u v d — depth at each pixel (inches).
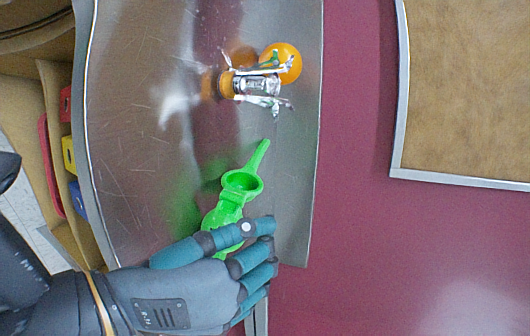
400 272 21.25
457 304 18.86
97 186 5.89
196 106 10.32
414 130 17.42
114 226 6.55
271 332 30.76
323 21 17.67
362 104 19.02
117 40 5.68
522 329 17.20
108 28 5.10
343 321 25.48
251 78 12.14
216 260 5.97
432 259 19.58
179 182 9.80
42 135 17.23
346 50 18.31
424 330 21.45
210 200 12.29
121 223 6.87
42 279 2.98
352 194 21.24
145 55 7.05
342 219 22.18
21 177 20.70
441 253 19.06
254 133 16.79
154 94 7.85
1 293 2.73
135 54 6.61
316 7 17.28
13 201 20.37
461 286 18.25
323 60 18.87
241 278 6.52
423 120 16.94
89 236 18.05
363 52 17.86
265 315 28.06
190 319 5.00
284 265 26.03
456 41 13.48
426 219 19.14
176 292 4.91
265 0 15.52
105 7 4.57
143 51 6.92
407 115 17.36
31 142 18.96
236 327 33.45
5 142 19.48
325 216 22.73
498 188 14.83
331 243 23.23
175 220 9.70
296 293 26.61
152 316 4.40
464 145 15.82
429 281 20.10
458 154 16.25
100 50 5.13
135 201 7.50
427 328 21.20
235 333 34.32
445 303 19.49
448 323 19.87
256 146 17.40
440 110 16.15
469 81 14.08
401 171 18.31
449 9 12.68
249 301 6.68
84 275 3.79
